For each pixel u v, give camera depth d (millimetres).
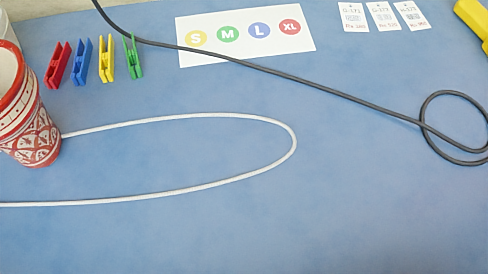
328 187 347
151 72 405
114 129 374
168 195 342
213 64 409
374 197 342
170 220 333
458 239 323
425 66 411
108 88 396
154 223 332
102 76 389
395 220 332
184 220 333
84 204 339
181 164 357
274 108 385
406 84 399
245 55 413
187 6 449
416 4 457
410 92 395
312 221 333
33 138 308
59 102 389
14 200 339
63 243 322
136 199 339
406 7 453
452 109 386
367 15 445
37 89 287
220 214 336
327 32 431
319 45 422
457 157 360
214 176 352
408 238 325
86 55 401
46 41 428
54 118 380
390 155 361
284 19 437
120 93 393
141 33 430
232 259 318
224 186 348
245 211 337
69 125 376
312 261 317
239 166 356
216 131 373
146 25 436
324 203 340
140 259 318
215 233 328
